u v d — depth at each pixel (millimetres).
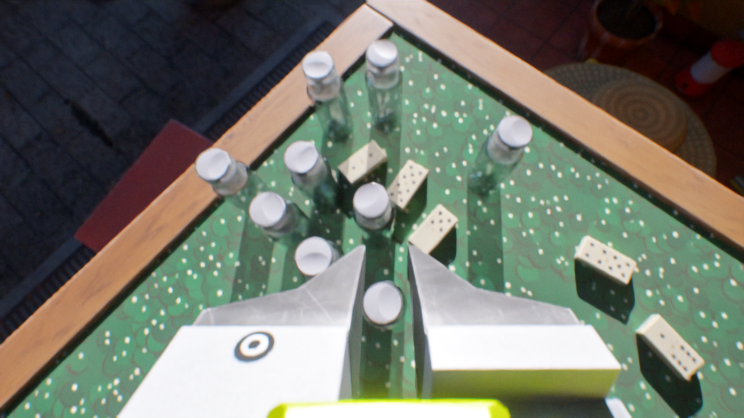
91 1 1419
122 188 677
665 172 337
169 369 66
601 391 70
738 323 300
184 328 76
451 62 386
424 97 375
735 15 1097
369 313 217
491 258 323
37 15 1407
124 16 1390
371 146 350
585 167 346
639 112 572
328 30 1332
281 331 75
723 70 1080
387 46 276
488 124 363
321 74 270
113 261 330
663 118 563
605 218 330
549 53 1271
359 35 397
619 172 342
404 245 329
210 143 700
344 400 71
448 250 326
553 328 76
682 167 338
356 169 343
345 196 345
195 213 341
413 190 335
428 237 321
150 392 62
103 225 657
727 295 307
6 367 305
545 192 340
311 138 365
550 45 1281
